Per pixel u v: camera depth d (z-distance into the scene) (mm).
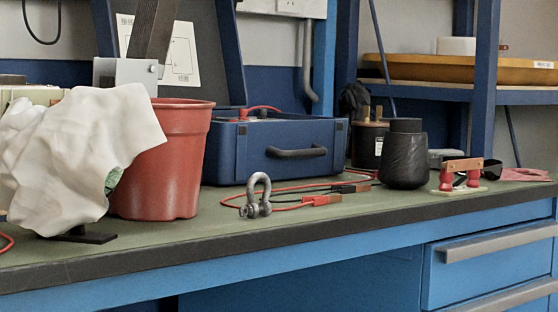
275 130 1647
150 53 1424
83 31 1902
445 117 2929
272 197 1495
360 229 1374
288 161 1683
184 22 1951
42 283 975
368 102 2093
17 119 1125
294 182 1689
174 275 1166
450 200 1553
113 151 1053
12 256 992
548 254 1909
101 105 1070
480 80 2183
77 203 1066
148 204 1226
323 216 1331
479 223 1707
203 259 1145
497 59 2191
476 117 2195
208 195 1491
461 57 2271
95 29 1788
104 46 1769
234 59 2003
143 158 1215
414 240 1554
